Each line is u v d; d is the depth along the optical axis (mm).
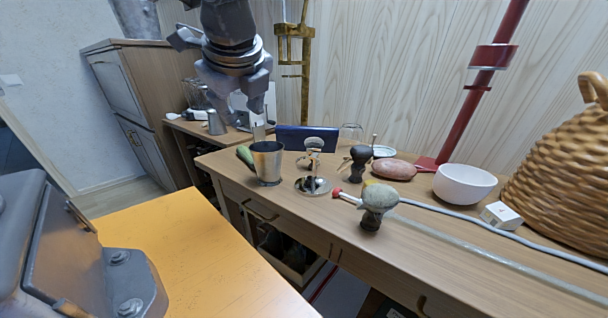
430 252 317
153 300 232
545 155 337
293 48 777
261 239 1222
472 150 571
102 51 1023
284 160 620
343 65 689
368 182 420
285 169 568
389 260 304
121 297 233
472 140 560
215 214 429
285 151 684
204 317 250
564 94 414
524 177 377
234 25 185
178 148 1252
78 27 1305
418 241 338
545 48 401
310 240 475
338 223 377
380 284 388
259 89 254
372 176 535
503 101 482
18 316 111
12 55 1152
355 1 576
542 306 239
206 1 165
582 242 301
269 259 944
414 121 632
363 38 611
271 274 306
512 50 315
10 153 2508
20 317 112
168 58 1016
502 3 408
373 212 334
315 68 760
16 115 1265
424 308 342
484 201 437
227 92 248
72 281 163
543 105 442
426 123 614
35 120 1340
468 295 255
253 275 304
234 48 204
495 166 553
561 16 368
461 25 465
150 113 1062
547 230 332
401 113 646
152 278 256
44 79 1294
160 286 264
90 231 250
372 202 314
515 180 399
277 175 485
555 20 375
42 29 1195
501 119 500
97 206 1565
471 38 465
